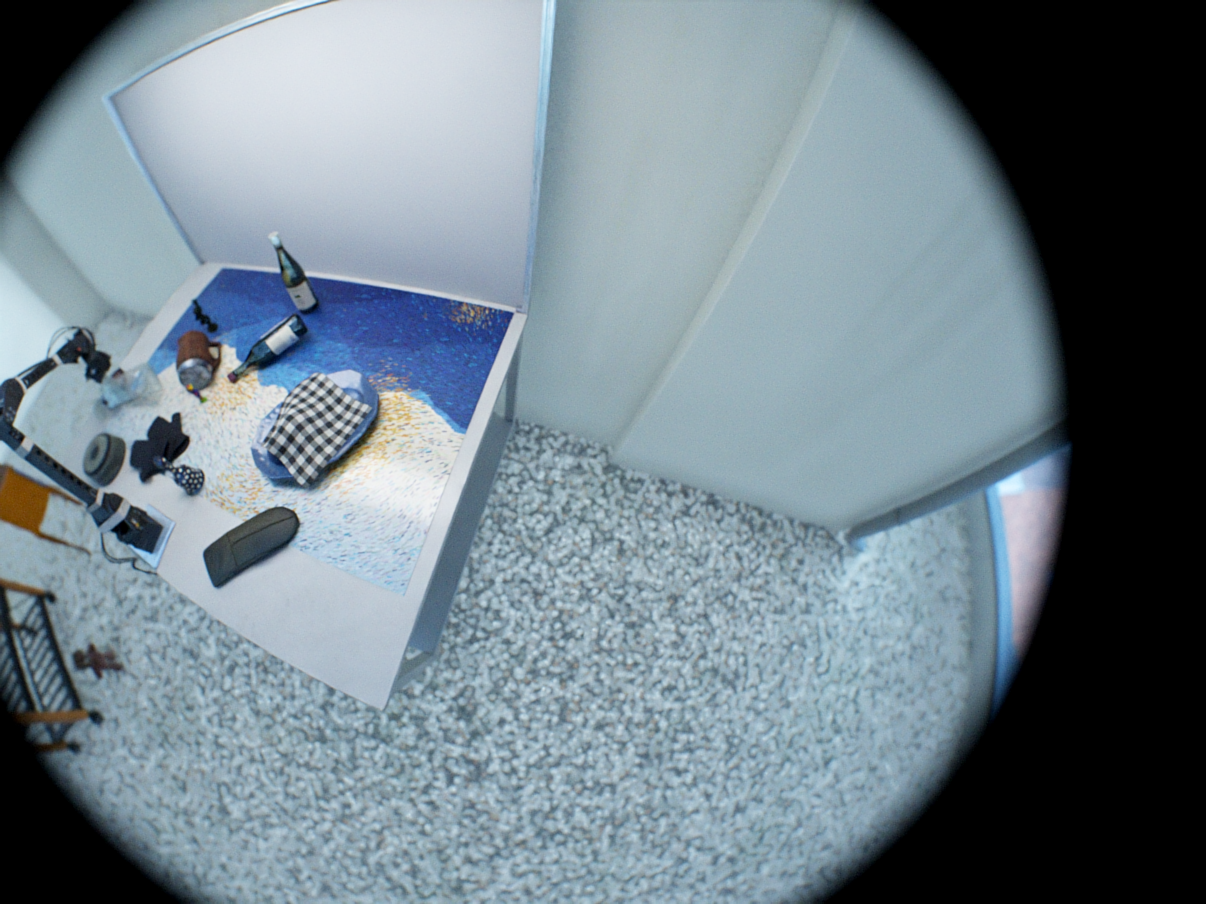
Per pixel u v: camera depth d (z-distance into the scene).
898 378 0.746
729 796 1.074
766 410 1.119
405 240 1.010
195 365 0.915
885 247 0.507
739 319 0.869
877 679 1.231
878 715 1.128
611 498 1.764
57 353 0.587
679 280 0.939
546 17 0.410
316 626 0.723
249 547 0.758
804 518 1.665
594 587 1.575
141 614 1.379
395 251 1.059
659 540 1.668
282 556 0.790
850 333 0.730
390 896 0.861
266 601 0.739
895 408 0.833
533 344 1.403
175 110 0.640
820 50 0.316
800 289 0.710
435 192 0.840
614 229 0.878
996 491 1.423
